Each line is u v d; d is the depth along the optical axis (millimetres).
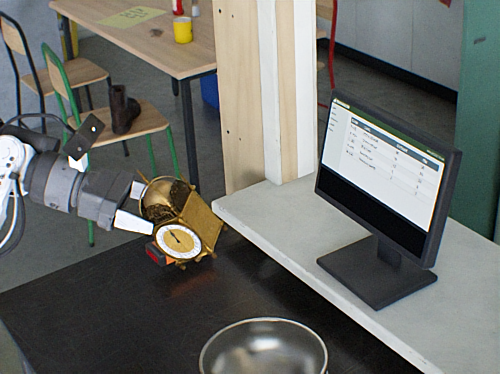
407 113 4322
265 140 1700
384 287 1369
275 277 1565
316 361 1285
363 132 1330
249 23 1617
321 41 5252
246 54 1668
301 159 1729
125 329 1443
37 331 1443
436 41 4263
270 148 1694
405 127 1245
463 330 1277
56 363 1365
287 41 1571
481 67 2434
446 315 1314
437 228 1218
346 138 1371
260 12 1550
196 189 3356
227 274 1581
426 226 1228
